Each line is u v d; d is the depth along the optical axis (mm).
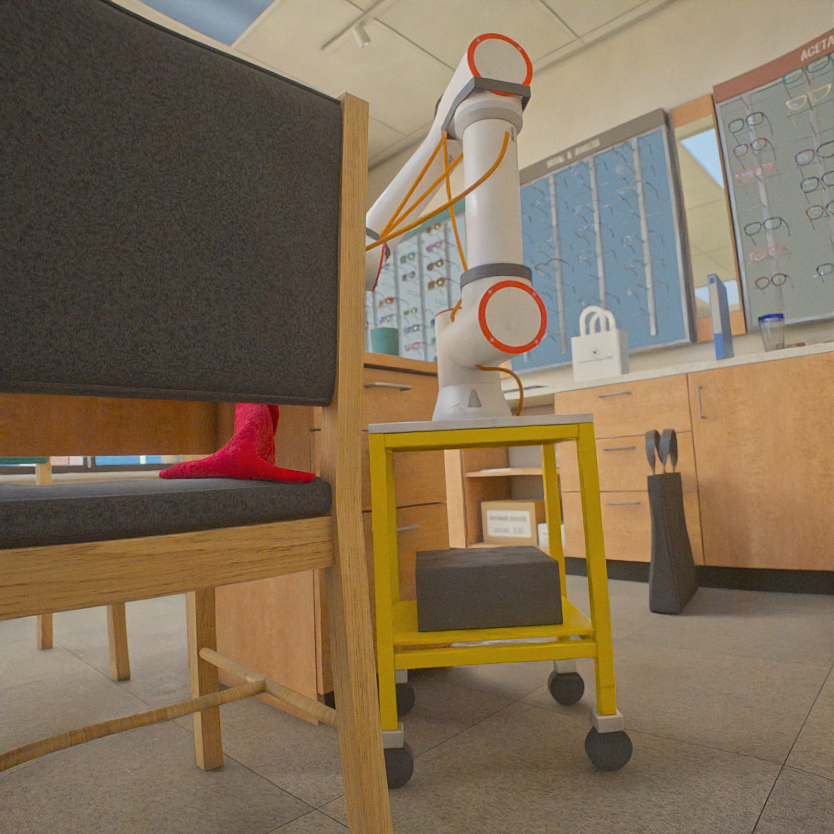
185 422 1360
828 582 1819
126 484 547
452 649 887
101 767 939
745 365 1962
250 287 573
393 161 3837
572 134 2919
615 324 2665
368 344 3853
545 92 3035
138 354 506
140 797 843
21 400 1114
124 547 498
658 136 2546
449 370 1022
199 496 548
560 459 2437
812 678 1151
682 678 1232
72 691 1307
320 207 630
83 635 1830
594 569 891
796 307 2160
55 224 454
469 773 895
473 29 2720
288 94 601
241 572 568
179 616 2082
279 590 1204
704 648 1418
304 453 1161
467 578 931
